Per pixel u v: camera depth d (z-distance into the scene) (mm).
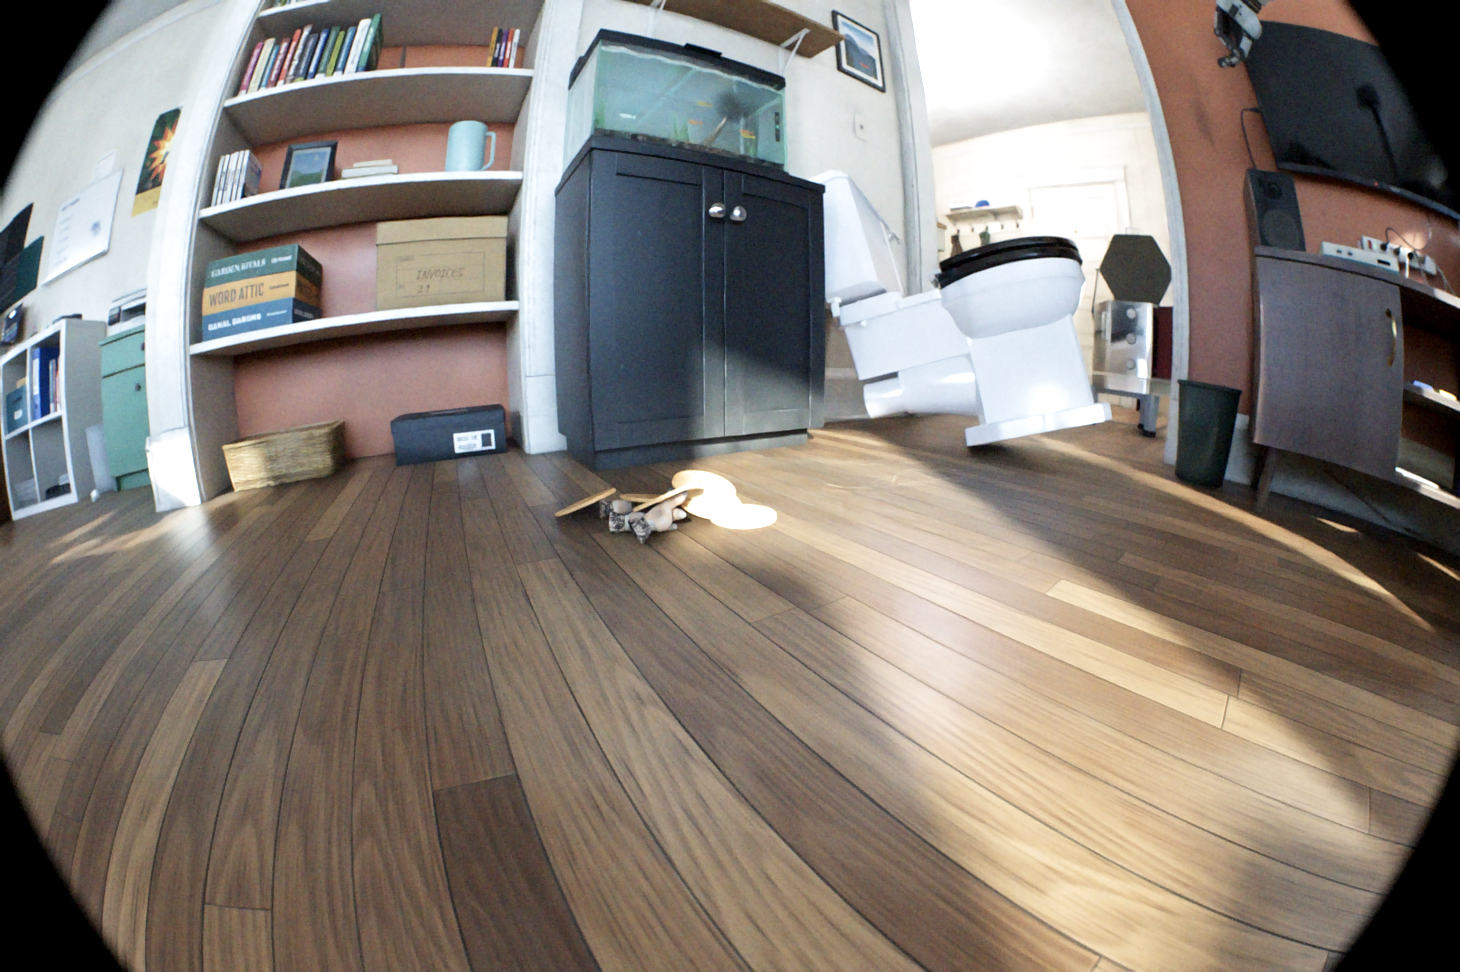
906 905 159
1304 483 670
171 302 570
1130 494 801
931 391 1252
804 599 477
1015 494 823
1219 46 465
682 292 994
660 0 1017
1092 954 97
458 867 169
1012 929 129
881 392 1346
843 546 610
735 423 1123
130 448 796
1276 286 489
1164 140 818
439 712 287
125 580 320
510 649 378
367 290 1141
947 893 161
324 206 865
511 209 1241
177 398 638
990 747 257
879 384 1362
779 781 251
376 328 1097
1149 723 235
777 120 1034
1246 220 686
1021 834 185
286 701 251
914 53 1580
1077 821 180
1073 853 160
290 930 86
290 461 908
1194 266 895
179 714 180
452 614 425
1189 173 800
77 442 624
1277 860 72
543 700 317
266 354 992
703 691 338
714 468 1039
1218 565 446
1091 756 225
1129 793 185
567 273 1011
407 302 1005
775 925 157
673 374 1024
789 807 231
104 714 115
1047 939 116
